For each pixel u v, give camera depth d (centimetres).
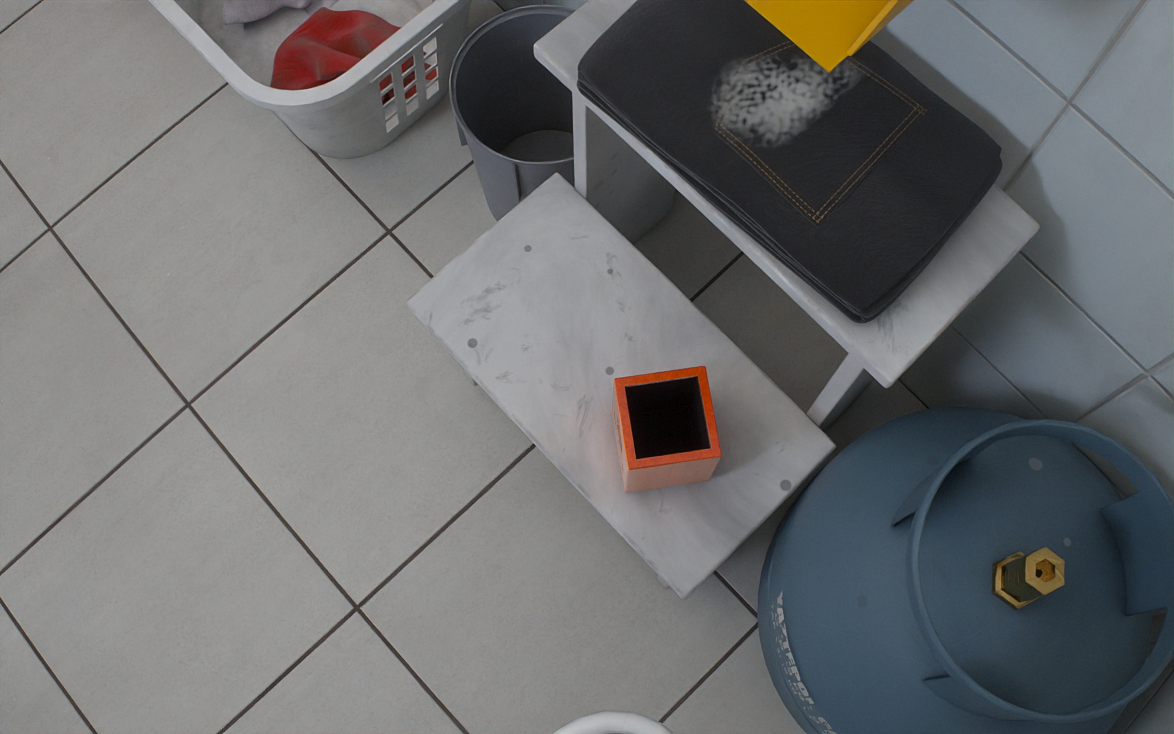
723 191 81.5
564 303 109.8
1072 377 102.2
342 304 136.4
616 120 87.4
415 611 124.8
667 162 85.5
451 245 138.9
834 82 84.0
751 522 103.1
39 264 138.1
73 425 131.4
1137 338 89.8
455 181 141.7
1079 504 91.3
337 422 131.7
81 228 139.7
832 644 92.4
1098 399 101.0
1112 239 83.9
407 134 143.8
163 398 132.5
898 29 87.4
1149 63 68.5
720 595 125.5
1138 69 69.7
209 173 142.1
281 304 136.4
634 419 105.4
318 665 122.8
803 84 83.3
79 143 143.6
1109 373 96.7
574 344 108.5
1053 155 82.9
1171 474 99.2
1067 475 92.6
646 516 103.2
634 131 86.2
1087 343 96.4
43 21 150.0
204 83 146.4
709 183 81.9
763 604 108.7
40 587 125.1
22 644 123.0
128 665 122.5
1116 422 101.1
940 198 81.0
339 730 120.6
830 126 82.8
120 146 143.4
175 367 133.8
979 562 88.6
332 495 128.9
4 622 123.8
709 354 108.2
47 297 136.6
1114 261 85.6
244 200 140.8
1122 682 89.8
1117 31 68.9
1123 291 87.2
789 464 104.8
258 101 116.3
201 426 131.5
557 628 124.3
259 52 147.4
